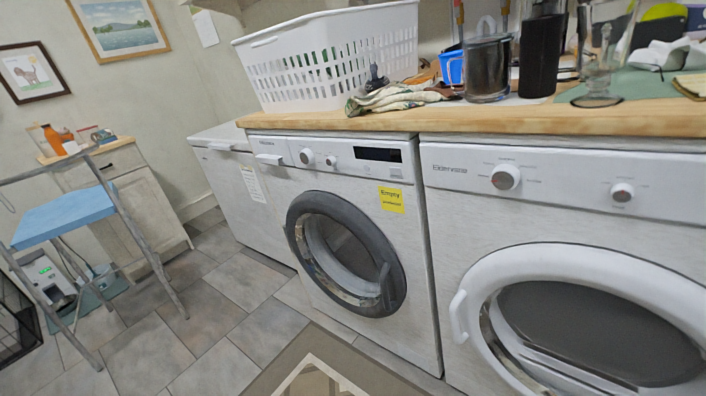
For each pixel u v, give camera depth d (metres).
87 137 2.211
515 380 0.783
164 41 2.469
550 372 0.757
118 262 1.975
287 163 1.033
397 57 1.060
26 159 1.993
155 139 2.543
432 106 0.691
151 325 1.700
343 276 1.269
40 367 1.591
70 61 2.080
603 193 0.489
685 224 0.448
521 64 0.571
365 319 1.239
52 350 1.686
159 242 2.143
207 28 2.299
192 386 1.311
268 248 1.915
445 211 0.716
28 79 1.935
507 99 0.618
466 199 0.664
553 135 0.501
